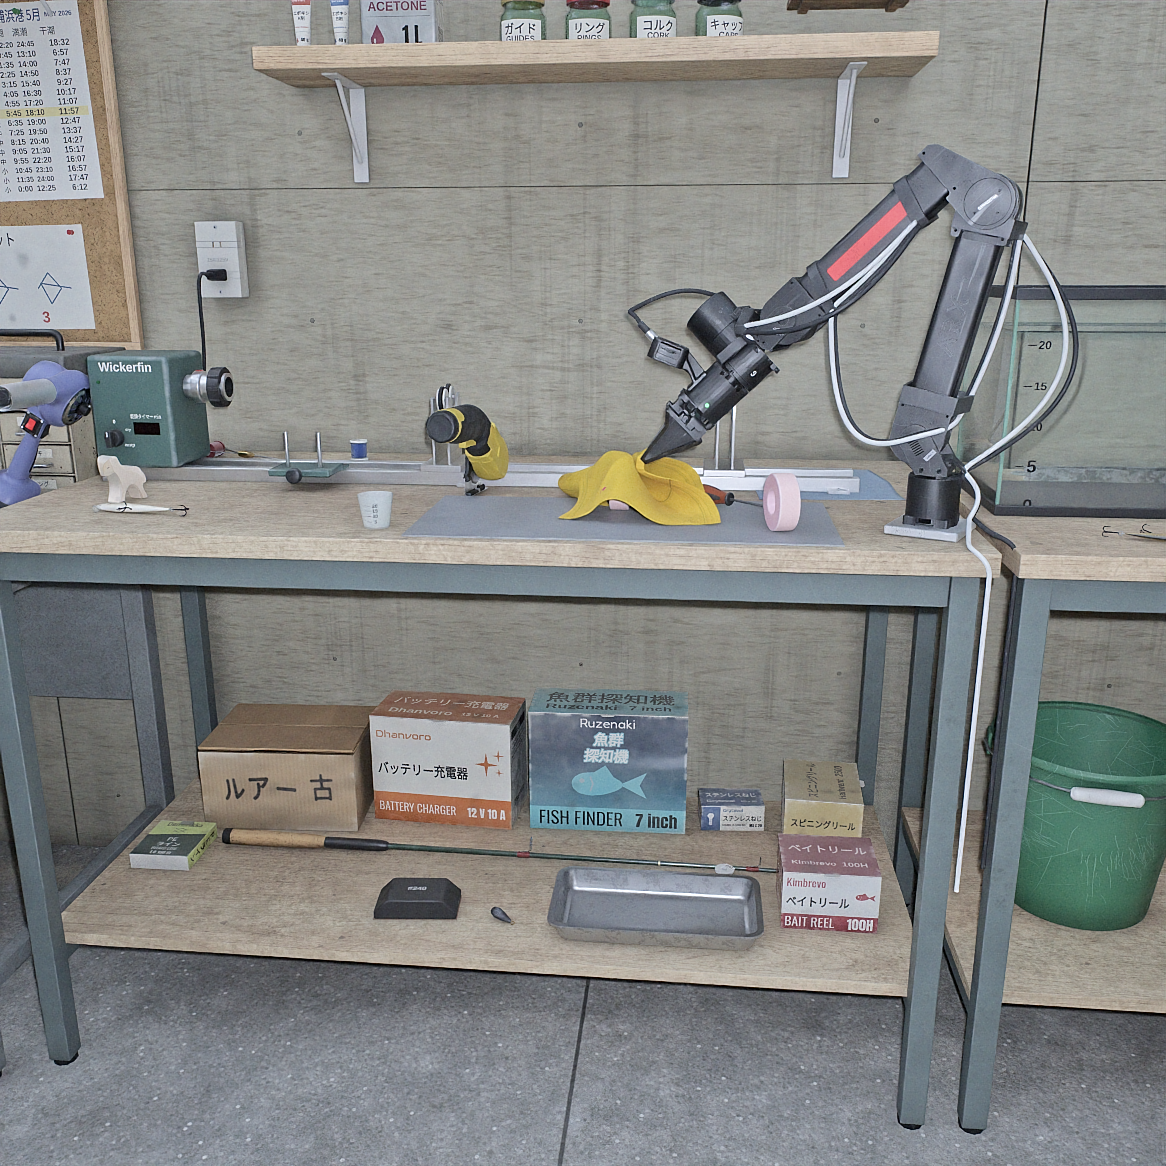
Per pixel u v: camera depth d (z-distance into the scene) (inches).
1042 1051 63.38
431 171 69.48
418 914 62.40
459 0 66.58
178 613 79.74
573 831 72.26
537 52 60.46
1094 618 72.87
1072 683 74.23
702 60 59.83
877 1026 65.49
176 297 73.39
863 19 64.59
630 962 58.62
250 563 53.01
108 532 52.15
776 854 69.39
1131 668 73.53
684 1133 57.42
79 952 72.71
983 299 47.76
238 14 68.12
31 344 74.60
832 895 60.74
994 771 51.92
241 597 78.88
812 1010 66.91
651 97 66.95
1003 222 45.91
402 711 72.57
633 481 54.19
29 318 74.24
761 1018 66.20
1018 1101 59.58
